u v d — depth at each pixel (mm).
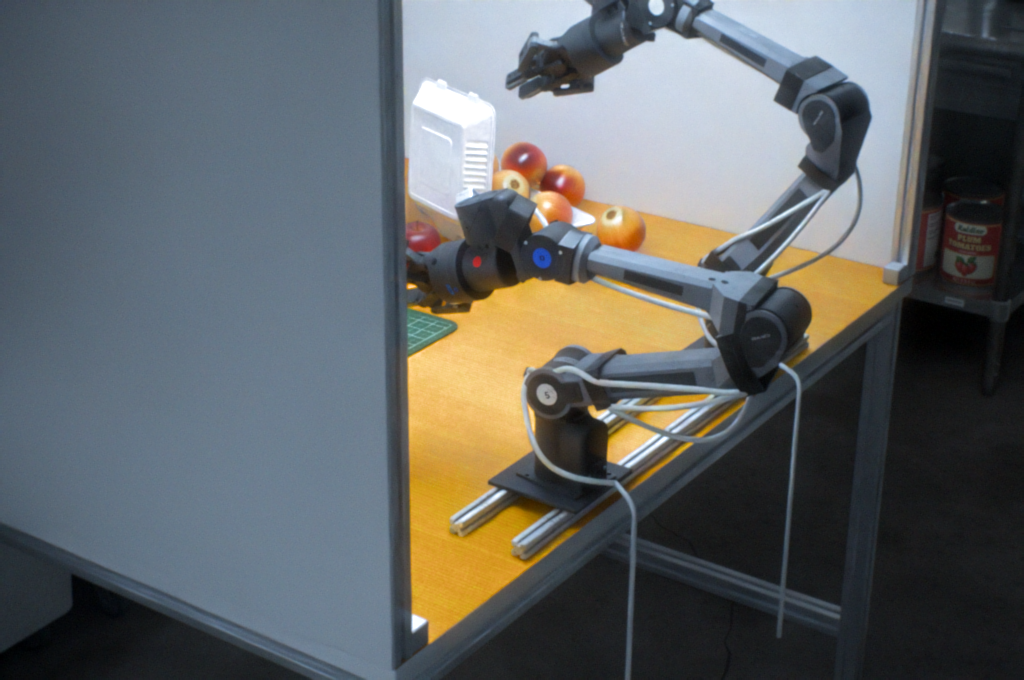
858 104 2209
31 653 3325
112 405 1909
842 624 3053
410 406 2355
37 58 1792
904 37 2686
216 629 1961
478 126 2729
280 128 1630
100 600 3423
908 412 4306
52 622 3422
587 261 1978
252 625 1906
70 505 2014
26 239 1900
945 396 4391
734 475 4000
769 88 2846
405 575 1770
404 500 1736
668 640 3385
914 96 2677
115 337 1868
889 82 2724
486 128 2730
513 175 2892
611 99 3027
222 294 1750
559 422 2062
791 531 3771
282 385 1744
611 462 2157
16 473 2055
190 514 1894
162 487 1906
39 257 1897
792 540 3736
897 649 3364
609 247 1995
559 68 2425
